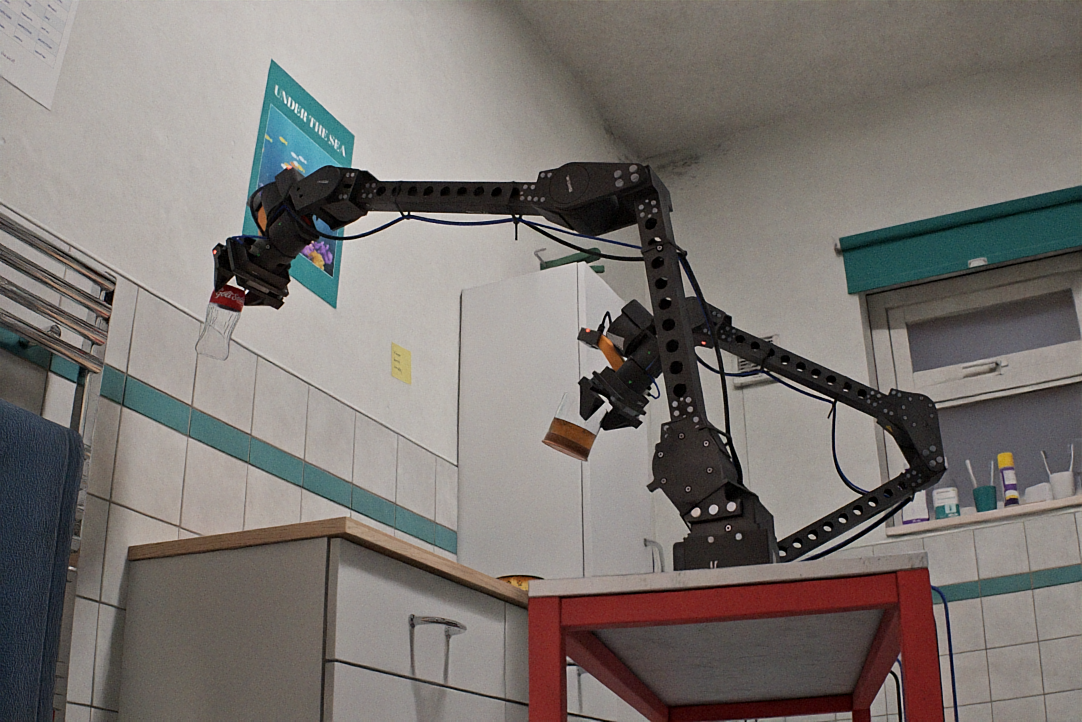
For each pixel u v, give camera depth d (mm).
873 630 1237
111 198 1737
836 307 3665
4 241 1512
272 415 2011
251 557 1525
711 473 1184
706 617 985
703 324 1873
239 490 1889
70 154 1667
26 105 1594
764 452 3597
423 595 1626
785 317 3733
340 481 2161
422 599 1622
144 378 1731
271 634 1464
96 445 1610
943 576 3199
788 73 3754
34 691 1274
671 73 3758
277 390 2038
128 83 1813
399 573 1582
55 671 1318
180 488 1758
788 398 3627
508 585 1830
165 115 1890
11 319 1384
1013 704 2975
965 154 3650
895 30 3535
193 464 1797
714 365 3785
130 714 1522
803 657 1394
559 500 2437
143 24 1869
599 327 1973
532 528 2440
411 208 1566
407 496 2365
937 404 3580
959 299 3671
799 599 974
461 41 3031
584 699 2038
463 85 2992
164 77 1902
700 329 1866
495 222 1507
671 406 1262
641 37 3586
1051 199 3405
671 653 1326
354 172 1591
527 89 3388
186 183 1914
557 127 3550
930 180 3674
